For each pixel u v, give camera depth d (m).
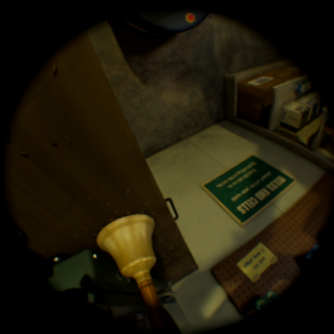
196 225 0.763
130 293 0.217
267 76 1.092
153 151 1.267
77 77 0.085
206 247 0.676
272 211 0.713
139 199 0.178
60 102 0.088
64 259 0.174
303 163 0.859
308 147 0.910
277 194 0.761
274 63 1.169
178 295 0.561
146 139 1.169
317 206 0.643
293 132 1.047
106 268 0.191
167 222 0.241
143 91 0.950
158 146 1.261
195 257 0.656
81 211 0.148
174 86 1.022
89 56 0.081
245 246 0.622
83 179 0.129
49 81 0.078
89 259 0.171
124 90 0.893
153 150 1.261
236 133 1.228
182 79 1.017
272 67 1.185
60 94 0.086
